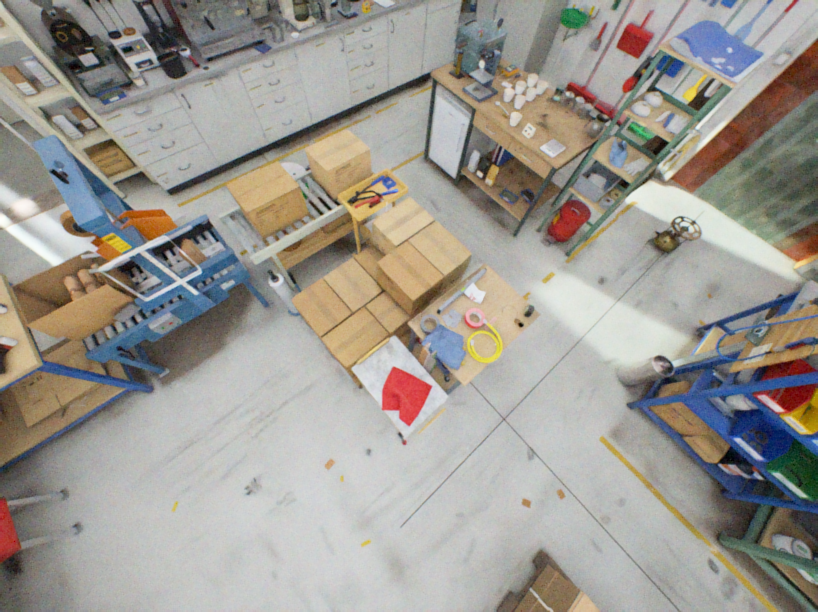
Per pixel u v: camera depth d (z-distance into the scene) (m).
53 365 1.621
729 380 1.806
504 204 3.006
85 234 1.535
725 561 2.080
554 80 3.860
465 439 2.297
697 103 2.024
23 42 2.170
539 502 2.156
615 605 1.946
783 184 3.724
